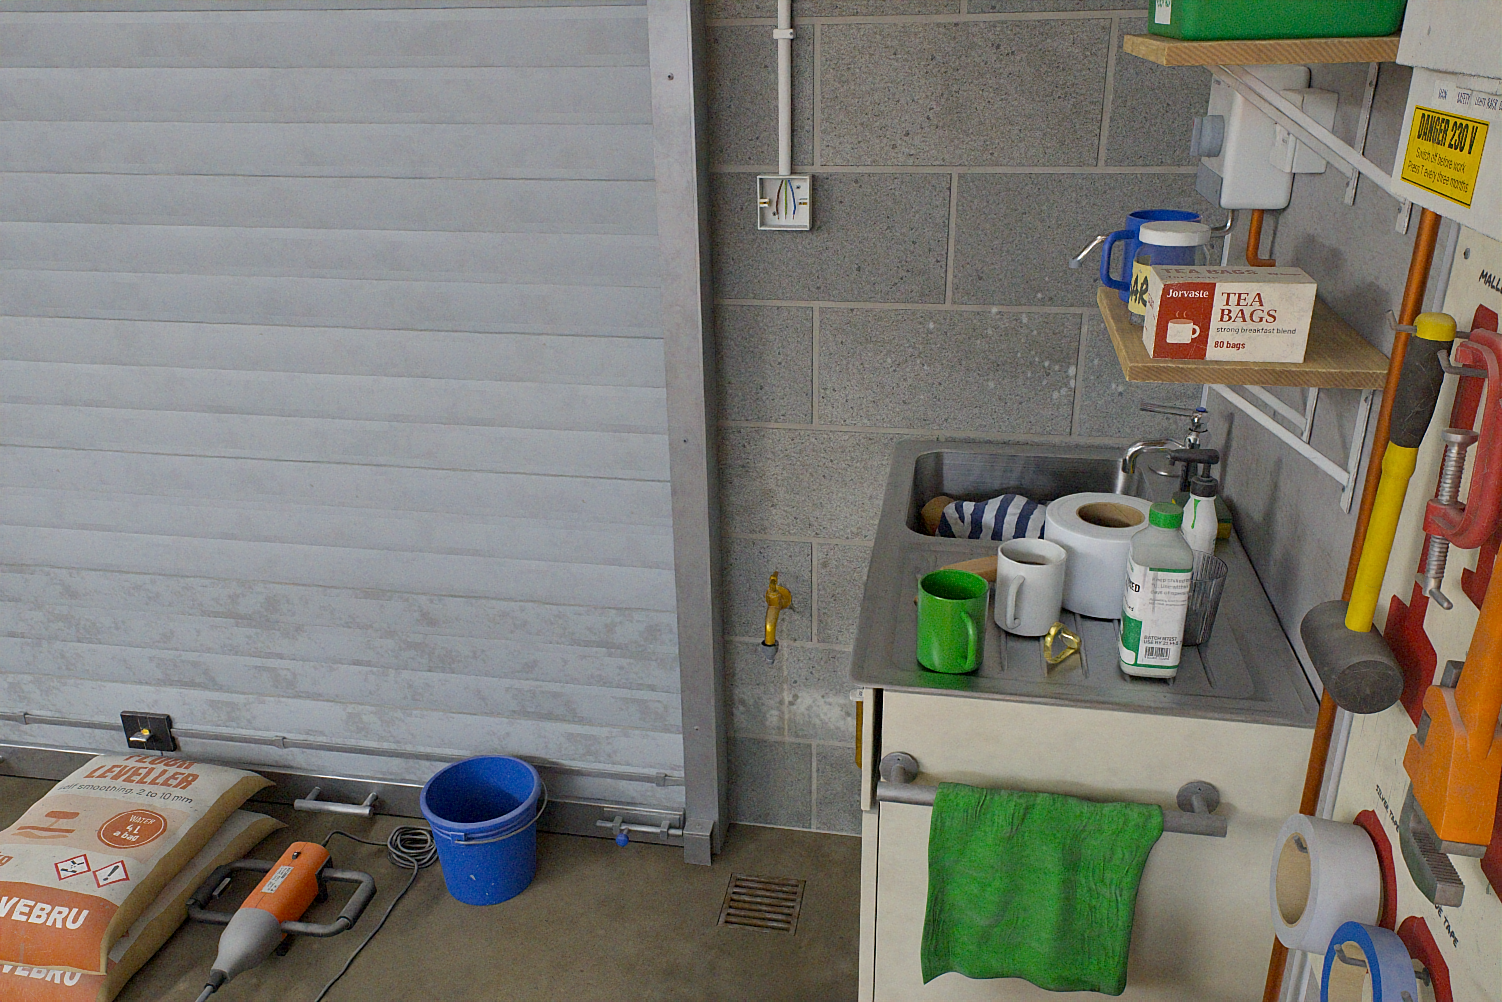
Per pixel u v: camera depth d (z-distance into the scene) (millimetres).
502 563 2244
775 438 2108
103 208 2127
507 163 1964
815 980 2066
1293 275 1085
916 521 1923
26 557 2452
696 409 2008
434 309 2083
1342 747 1167
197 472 2291
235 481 2283
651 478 2125
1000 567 1378
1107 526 1498
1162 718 1233
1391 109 1137
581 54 1873
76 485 2358
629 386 2064
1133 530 1406
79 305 2215
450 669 2353
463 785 2346
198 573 2389
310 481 2251
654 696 2287
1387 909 979
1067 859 1243
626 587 2211
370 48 1933
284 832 2468
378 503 2243
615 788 2380
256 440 2248
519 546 2220
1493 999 792
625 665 2270
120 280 2178
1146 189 1831
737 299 2023
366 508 2254
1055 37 1772
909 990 1441
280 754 2512
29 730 2619
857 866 2335
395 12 1905
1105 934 1271
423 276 2064
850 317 1996
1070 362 1956
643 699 2293
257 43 1965
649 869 2338
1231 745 1230
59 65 2049
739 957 2118
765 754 2380
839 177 1910
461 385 2122
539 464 2154
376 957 2137
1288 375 1074
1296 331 1075
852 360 2025
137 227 2132
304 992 2066
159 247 2136
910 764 1303
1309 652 988
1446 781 743
